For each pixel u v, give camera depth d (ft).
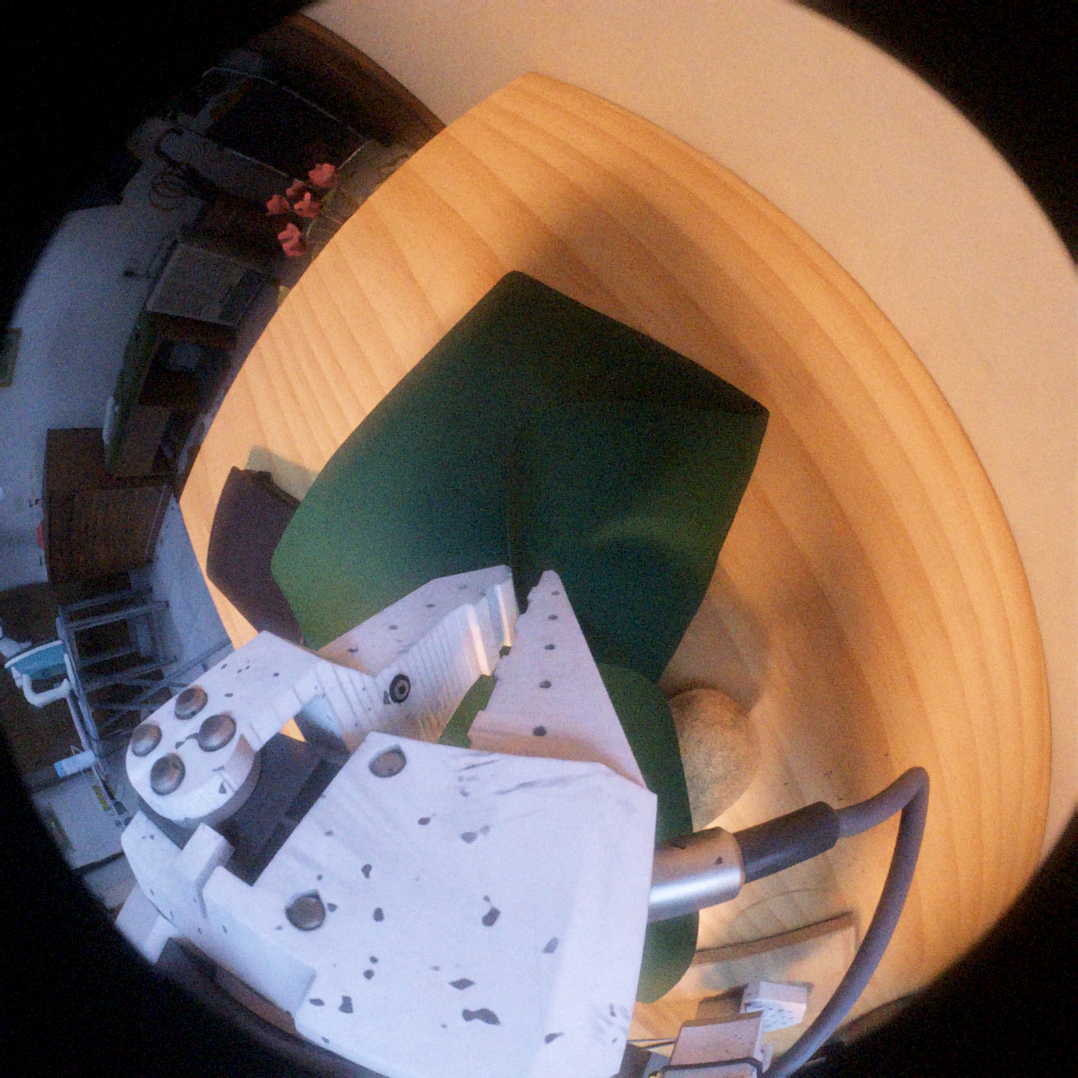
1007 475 0.295
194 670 5.930
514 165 0.476
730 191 0.394
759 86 0.204
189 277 3.280
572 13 0.223
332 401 0.610
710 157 0.396
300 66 1.295
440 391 0.422
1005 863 0.275
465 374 0.436
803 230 0.375
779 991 0.393
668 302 0.442
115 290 2.827
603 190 0.444
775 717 0.449
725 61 0.196
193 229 3.072
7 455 2.244
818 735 0.431
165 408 4.299
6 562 2.979
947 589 0.364
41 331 1.884
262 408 0.675
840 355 0.386
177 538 5.611
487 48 0.425
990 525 0.335
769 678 0.448
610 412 0.339
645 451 0.359
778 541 0.434
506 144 0.475
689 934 0.289
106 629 5.796
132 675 5.103
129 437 4.025
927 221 0.189
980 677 0.346
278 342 0.651
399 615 0.277
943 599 0.367
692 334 0.439
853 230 0.301
